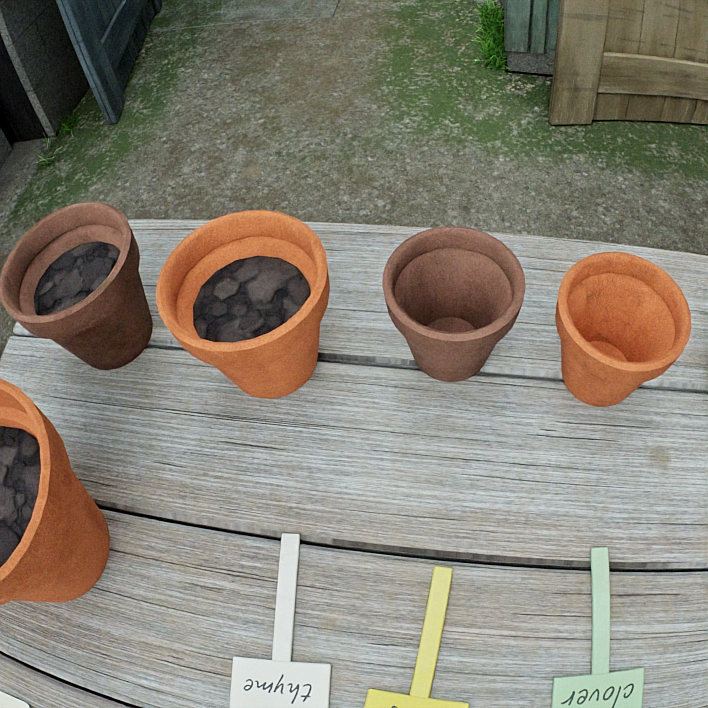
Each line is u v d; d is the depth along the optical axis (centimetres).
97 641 37.8
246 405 45.7
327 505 41.4
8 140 197.7
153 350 49.1
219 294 41.6
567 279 38.1
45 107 185.5
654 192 153.6
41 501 29.3
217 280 42.4
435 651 35.5
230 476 43.1
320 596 38.3
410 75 187.1
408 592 37.9
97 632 38.1
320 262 38.4
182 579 39.7
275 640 36.8
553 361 44.8
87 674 36.5
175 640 37.6
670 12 129.9
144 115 192.7
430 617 36.6
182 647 37.3
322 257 38.5
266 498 42.0
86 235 45.8
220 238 42.2
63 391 48.1
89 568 37.8
